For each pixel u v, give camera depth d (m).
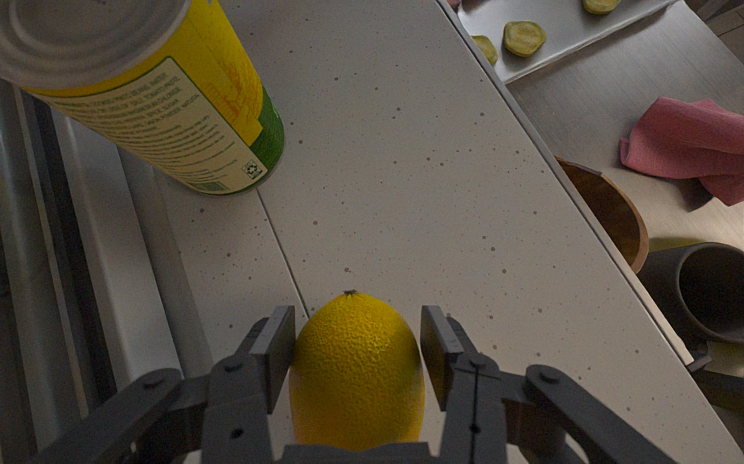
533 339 0.164
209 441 0.058
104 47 0.094
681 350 0.162
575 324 0.165
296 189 0.187
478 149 0.192
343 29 0.217
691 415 0.154
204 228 0.182
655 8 0.416
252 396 0.070
